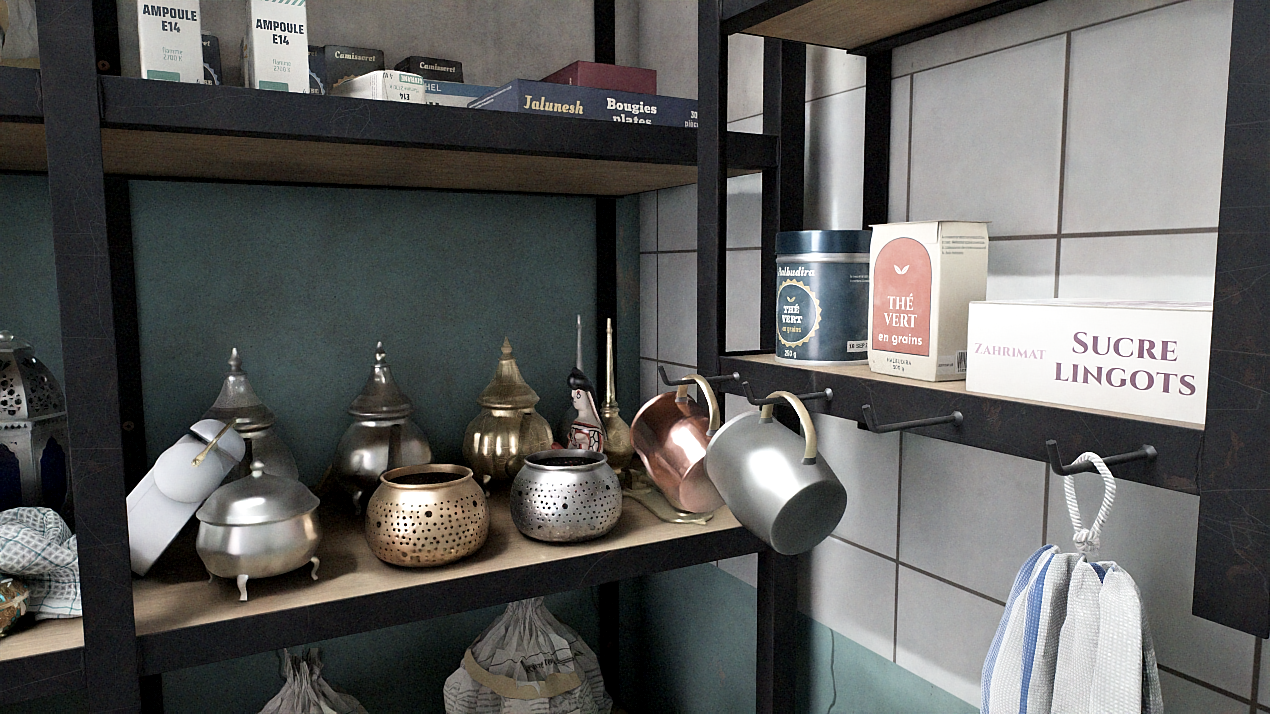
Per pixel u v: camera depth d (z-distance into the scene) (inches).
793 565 33.91
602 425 36.70
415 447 35.28
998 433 18.40
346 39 38.95
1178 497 22.34
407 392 41.78
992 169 26.82
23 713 35.30
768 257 32.72
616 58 45.55
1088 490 24.56
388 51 39.88
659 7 44.03
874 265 24.08
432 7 40.67
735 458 22.16
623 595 48.85
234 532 25.47
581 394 36.12
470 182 38.12
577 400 36.22
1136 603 13.77
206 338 37.30
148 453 36.63
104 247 21.75
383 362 35.72
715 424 25.05
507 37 42.57
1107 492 14.45
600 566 29.78
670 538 31.72
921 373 22.56
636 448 27.02
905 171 29.98
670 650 46.70
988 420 18.61
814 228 34.38
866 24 27.38
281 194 38.23
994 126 26.67
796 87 31.82
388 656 42.54
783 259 26.65
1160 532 22.81
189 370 37.10
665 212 44.62
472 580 27.53
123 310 35.53
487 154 28.95
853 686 33.82
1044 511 25.86
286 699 35.00
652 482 36.57
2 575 23.78
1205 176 21.34
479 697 37.23
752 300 38.33
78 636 23.43
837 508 21.75
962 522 28.62
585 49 44.65
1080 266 24.40
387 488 28.59
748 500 21.52
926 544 30.07
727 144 30.72
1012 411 18.06
